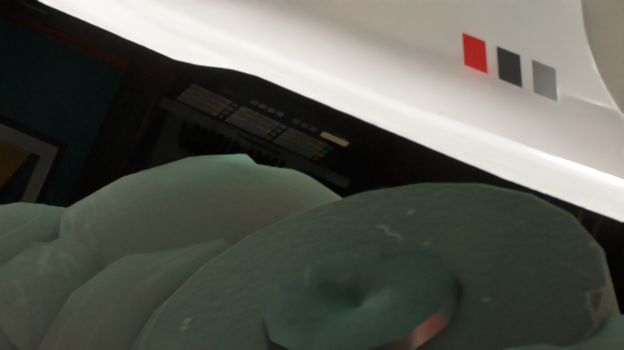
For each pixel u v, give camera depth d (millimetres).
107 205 74
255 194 71
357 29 227
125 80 7085
